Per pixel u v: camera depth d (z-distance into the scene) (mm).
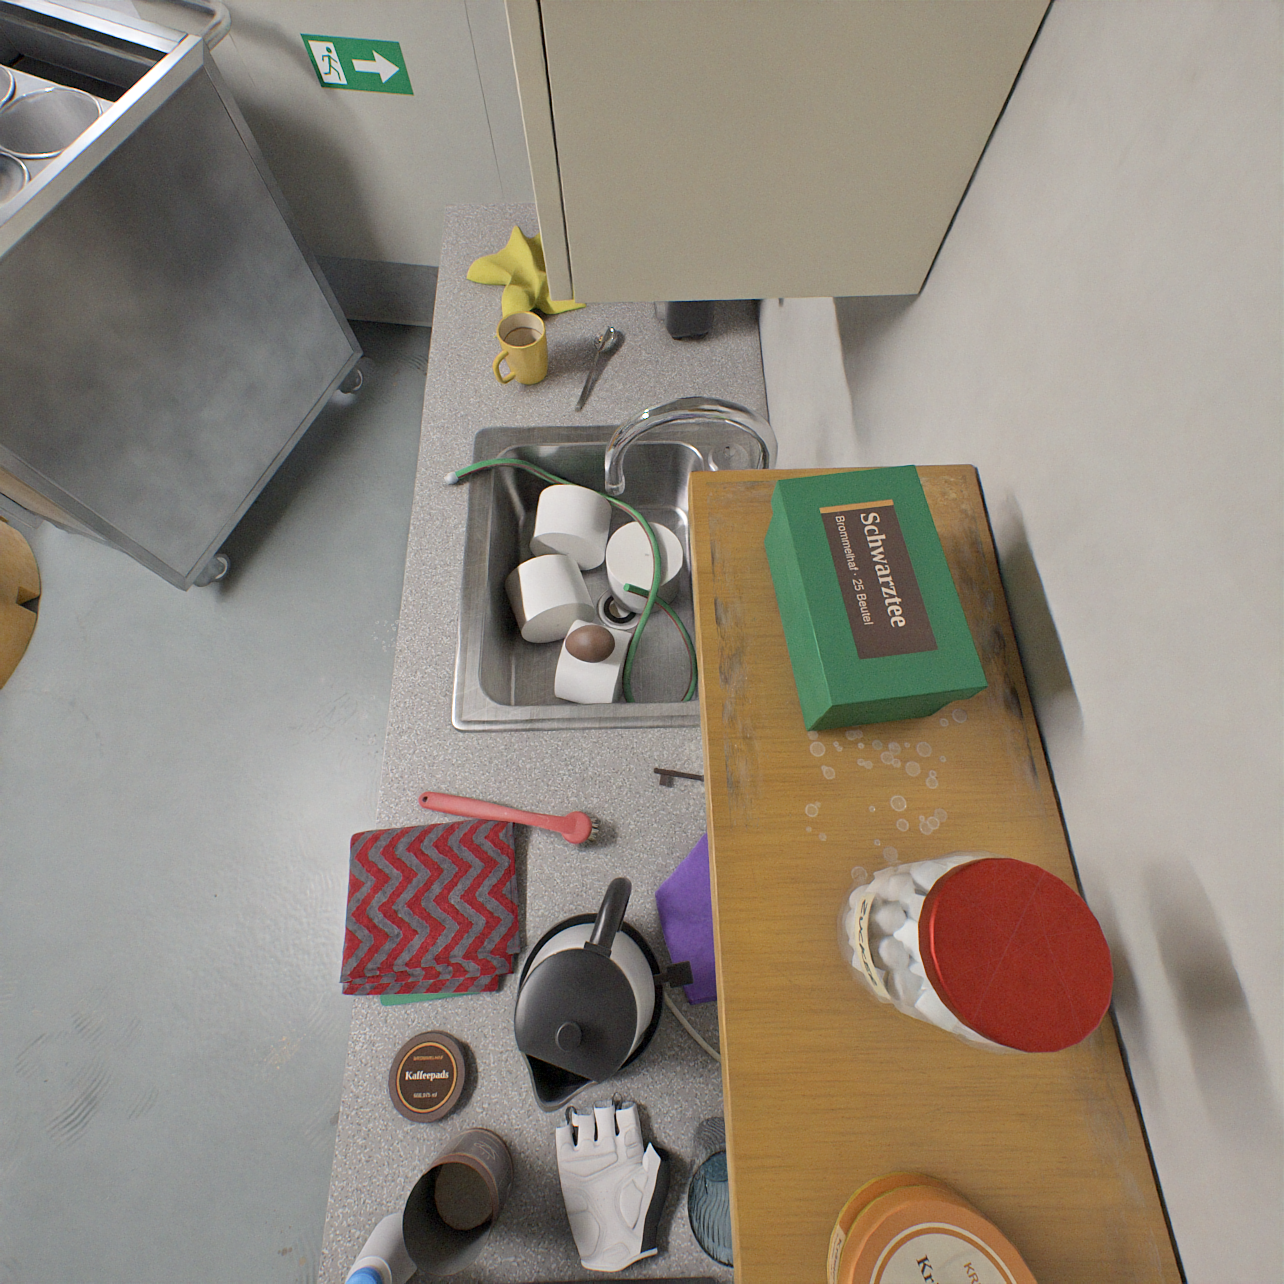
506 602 1164
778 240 503
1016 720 398
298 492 2176
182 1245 1480
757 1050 338
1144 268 315
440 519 1092
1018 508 418
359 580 2060
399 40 1617
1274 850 258
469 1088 806
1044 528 392
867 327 676
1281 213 251
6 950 1693
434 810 915
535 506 1291
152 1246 1480
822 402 840
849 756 391
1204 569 285
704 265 520
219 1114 1564
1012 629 421
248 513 2148
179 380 1658
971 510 451
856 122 430
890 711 372
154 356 1580
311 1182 1516
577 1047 626
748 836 375
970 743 394
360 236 2113
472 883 870
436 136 1807
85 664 1965
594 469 1202
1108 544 341
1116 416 334
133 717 1907
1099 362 345
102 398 1506
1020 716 399
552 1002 639
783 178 461
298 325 1934
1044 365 390
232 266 1681
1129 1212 315
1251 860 267
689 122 427
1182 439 295
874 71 405
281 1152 1537
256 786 1834
